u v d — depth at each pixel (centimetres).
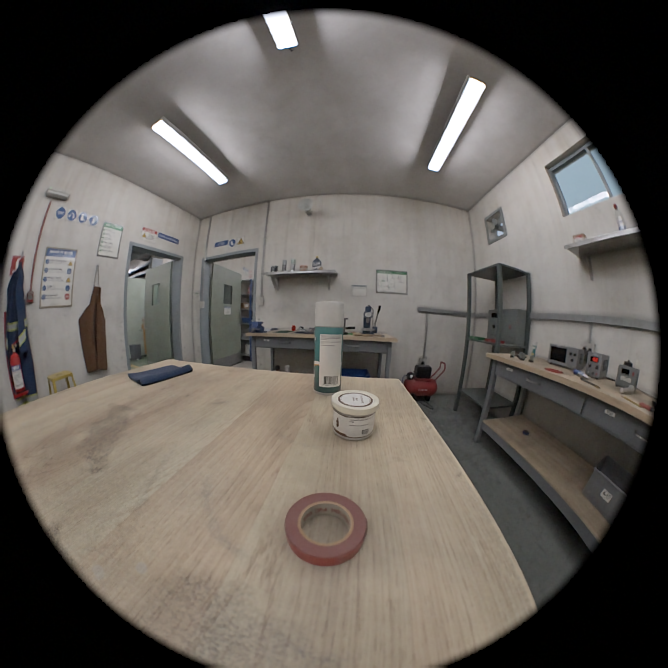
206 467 16.3
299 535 9.2
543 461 57.8
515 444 85.6
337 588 6.0
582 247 37.0
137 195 120.9
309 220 243.6
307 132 113.4
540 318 106.1
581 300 55.2
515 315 130.5
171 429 21.4
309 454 21.2
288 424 28.0
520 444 83.5
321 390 40.6
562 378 50.1
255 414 30.2
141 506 8.1
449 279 229.8
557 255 72.5
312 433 25.9
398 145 120.4
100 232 90.3
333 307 37.8
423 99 53.5
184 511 10.0
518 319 127.4
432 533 9.4
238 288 396.7
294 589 5.8
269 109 78.0
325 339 38.8
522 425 104.8
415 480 16.1
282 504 13.5
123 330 156.5
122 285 145.5
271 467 18.3
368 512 12.8
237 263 416.8
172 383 39.1
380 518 12.0
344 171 178.2
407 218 224.3
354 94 64.0
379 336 195.0
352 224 237.1
